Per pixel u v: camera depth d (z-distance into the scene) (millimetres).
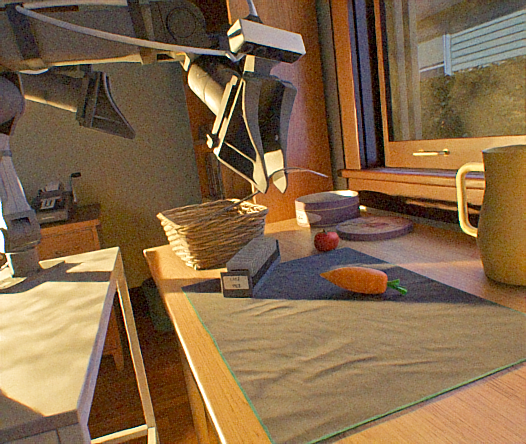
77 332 648
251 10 465
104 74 724
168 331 2439
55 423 445
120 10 500
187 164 2707
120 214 2615
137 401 1797
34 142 2399
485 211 663
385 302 652
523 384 423
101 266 1018
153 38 506
